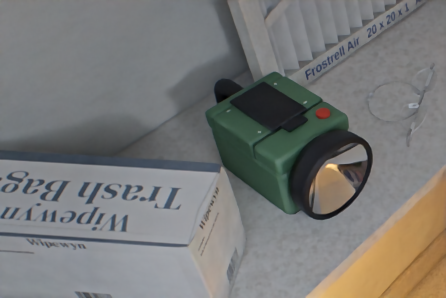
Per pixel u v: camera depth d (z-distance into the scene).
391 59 0.795
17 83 0.562
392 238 1.385
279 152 0.561
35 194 0.501
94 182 0.509
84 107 0.627
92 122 0.643
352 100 0.741
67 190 0.504
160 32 0.656
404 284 1.535
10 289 0.536
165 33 0.662
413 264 1.541
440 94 0.747
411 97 0.744
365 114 0.724
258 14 0.659
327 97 0.745
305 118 0.587
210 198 0.499
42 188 0.505
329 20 0.754
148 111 0.692
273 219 0.619
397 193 0.641
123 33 0.623
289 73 0.735
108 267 0.493
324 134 0.571
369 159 0.611
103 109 0.646
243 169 0.618
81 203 0.494
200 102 0.741
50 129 0.609
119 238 0.471
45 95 0.589
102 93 0.636
